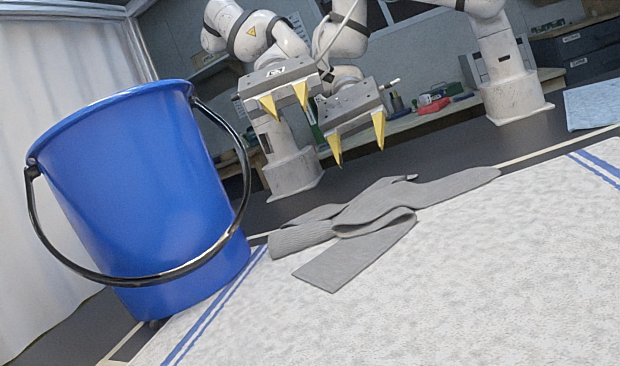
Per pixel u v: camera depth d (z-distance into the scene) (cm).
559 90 62.1
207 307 36.4
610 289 14.4
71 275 57.9
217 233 41.2
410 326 21.1
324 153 168.8
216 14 68.3
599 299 14.4
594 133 34.8
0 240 45.5
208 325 32.2
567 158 32.2
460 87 175.8
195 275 38.1
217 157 207.6
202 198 40.5
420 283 25.4
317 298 29.8
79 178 33.0
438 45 192.3
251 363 23.8
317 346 23.2
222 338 28.9
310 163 76.6
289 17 212.6
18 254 47.6
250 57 67.9
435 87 200.9
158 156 36.6
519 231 25.1
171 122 38.8
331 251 37.5
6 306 42.9
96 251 36.0
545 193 28.3
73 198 33.8
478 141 54.7
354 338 22.4
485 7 46.8
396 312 23.3
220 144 256.8
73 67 70.3
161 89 38.4
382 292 26.5
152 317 37.6
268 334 27.0
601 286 15.1
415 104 174.5
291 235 42.8
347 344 22.1
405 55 200.3
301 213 58.9
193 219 38.8
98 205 33.8
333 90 69.9
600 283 15.3
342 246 37.6
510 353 14.9
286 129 75.9
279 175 74.3
